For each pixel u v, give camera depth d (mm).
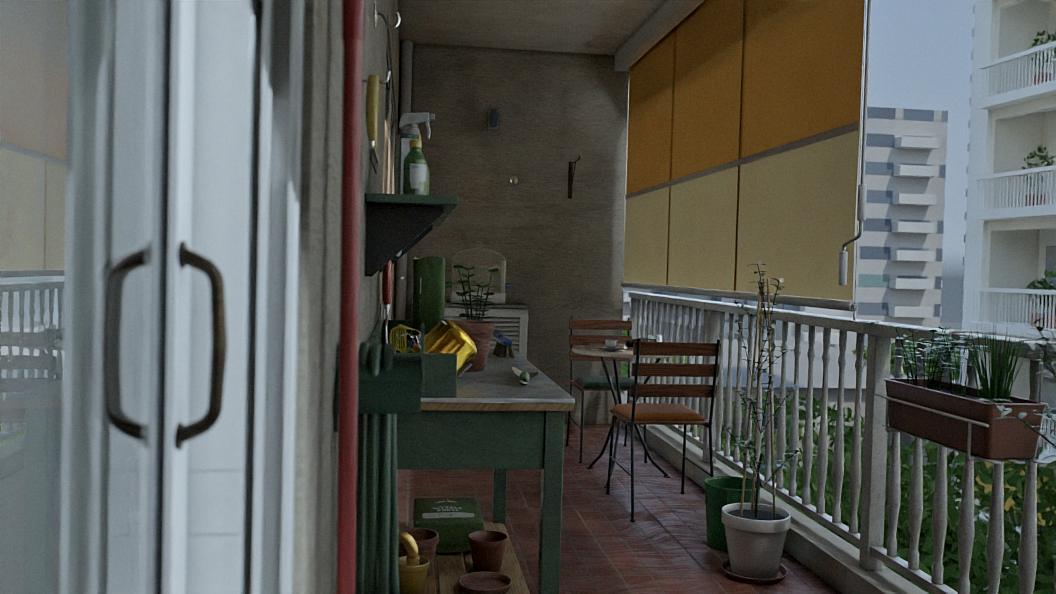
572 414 6693
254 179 921
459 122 6511
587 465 5305
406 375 1326
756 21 4149
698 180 4937
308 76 928
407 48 6353
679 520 4188
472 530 2884
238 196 884
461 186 6527
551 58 6589
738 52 4388
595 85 6641
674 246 5355
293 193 897
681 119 5275
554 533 2103
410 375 1327
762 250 4026
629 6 5405
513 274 6600
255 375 930
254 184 922
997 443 2262
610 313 6709
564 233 6643
